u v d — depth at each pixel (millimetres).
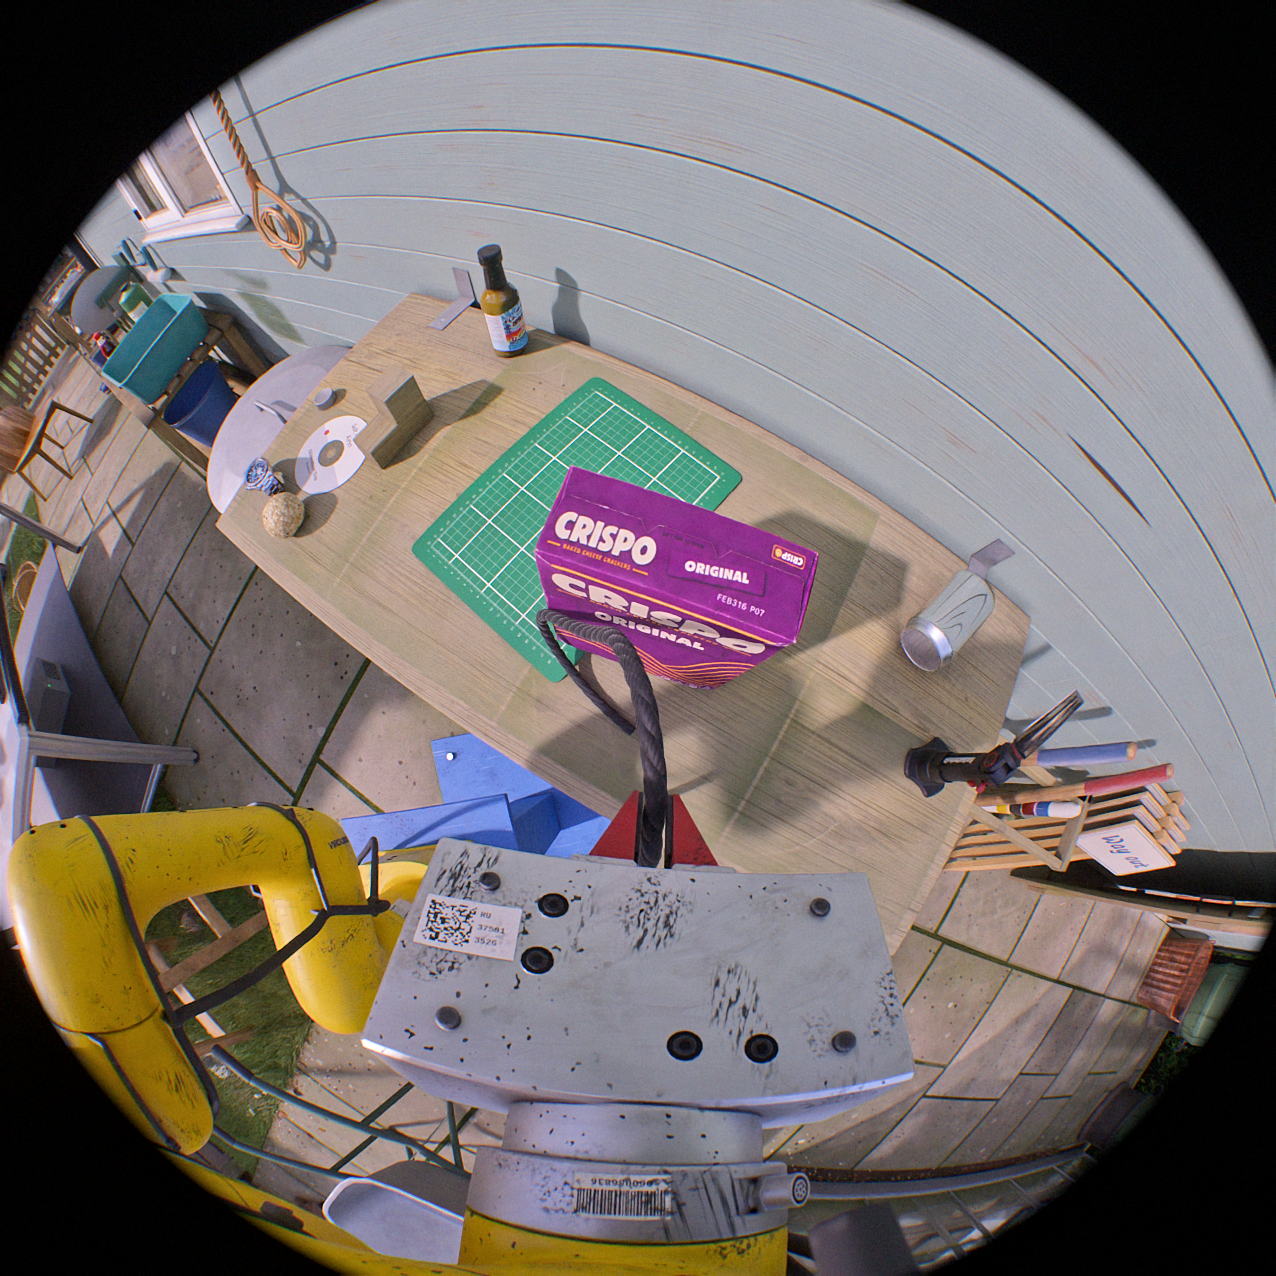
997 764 350
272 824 224
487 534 509
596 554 283
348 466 525
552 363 561
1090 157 74
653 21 130
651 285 441
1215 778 393
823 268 321
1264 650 202
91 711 973
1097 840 628
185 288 872
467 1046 81
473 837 512
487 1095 83
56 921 59
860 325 356
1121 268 131
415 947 102
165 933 1034
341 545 506
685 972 106
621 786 468
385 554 505
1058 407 282
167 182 321
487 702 479
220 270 706
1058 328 220
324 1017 216
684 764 475
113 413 1497
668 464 532
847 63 121
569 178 330
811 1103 76
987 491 429
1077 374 240
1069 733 691
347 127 274
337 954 237
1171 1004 748
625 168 300
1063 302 197
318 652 1292
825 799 471
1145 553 310
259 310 878
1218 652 281
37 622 1011
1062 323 213
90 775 927
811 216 276
